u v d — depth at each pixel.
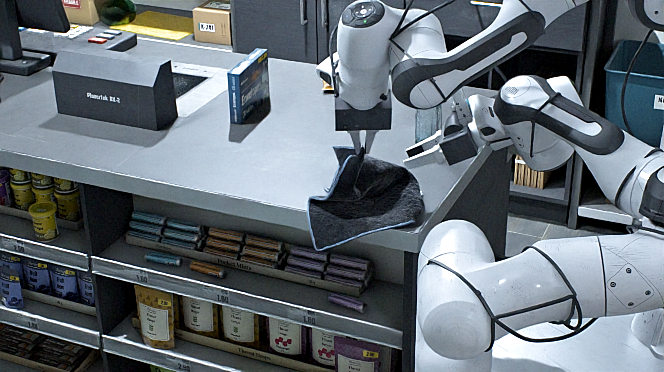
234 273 2.224
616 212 3.639
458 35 3.571
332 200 1.922
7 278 2.469
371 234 1.914
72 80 2.336
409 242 1.886
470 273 1.361
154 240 2.316
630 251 1.363
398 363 2.223
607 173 1.598
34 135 2.286
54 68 2.349
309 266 2.176
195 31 4.097
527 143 1.754
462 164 2.124
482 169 2.282
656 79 3.405
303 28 3.813
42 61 2.648
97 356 2.655
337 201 1.976
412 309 1.971
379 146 2.208
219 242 2.257
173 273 2.228
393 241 1.900
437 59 1.632
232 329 2.305
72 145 2.236
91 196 2.240
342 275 2.150
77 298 2.503
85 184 2.213
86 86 2.327
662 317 1.819
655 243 1.374
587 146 1.608
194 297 2.193
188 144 2.232
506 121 1.734
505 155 2.464
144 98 2.272
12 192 2.539
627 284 1.352
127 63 2.290
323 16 3.715
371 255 2.176
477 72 1.646
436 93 1.646
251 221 2.273
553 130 1.659
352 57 1.691
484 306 1.324
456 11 3.537
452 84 1.647
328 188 2.027
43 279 2.514
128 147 2.222
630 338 1.889
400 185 1.994
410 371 2.033
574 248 1.380
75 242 2.353
